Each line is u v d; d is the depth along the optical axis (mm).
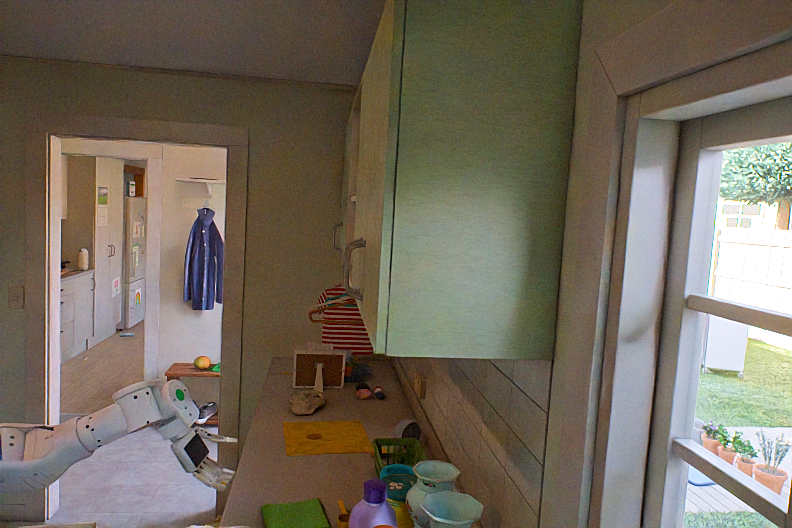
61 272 5943
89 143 4465
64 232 6436
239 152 3076
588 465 914
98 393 5179
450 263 1042
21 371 3060
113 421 1289
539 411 1130
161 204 4591
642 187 843
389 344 1043
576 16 1028
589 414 906
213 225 4568
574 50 1034
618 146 869
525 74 1027
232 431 3216
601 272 886
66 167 6343
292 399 2502
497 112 1027
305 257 3192
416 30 995
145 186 10340
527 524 1164
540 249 1062
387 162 1012
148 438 4284
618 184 875
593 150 927
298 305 3213
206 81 3038
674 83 749
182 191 4605
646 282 858
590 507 919
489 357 1069
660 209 849
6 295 3014
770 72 588
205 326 4730
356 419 2345
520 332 1072
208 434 1502
